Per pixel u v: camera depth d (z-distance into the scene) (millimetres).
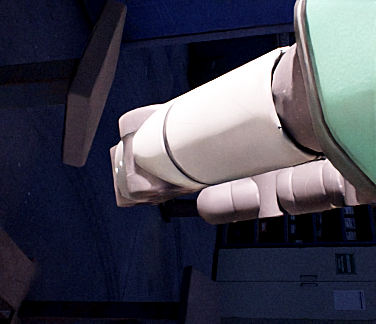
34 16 2096
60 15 2326
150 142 110
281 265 5340
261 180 176
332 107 68
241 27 2489
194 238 4765
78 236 2380
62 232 2229
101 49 662
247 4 2388
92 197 2560
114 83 2950
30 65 736
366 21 62
